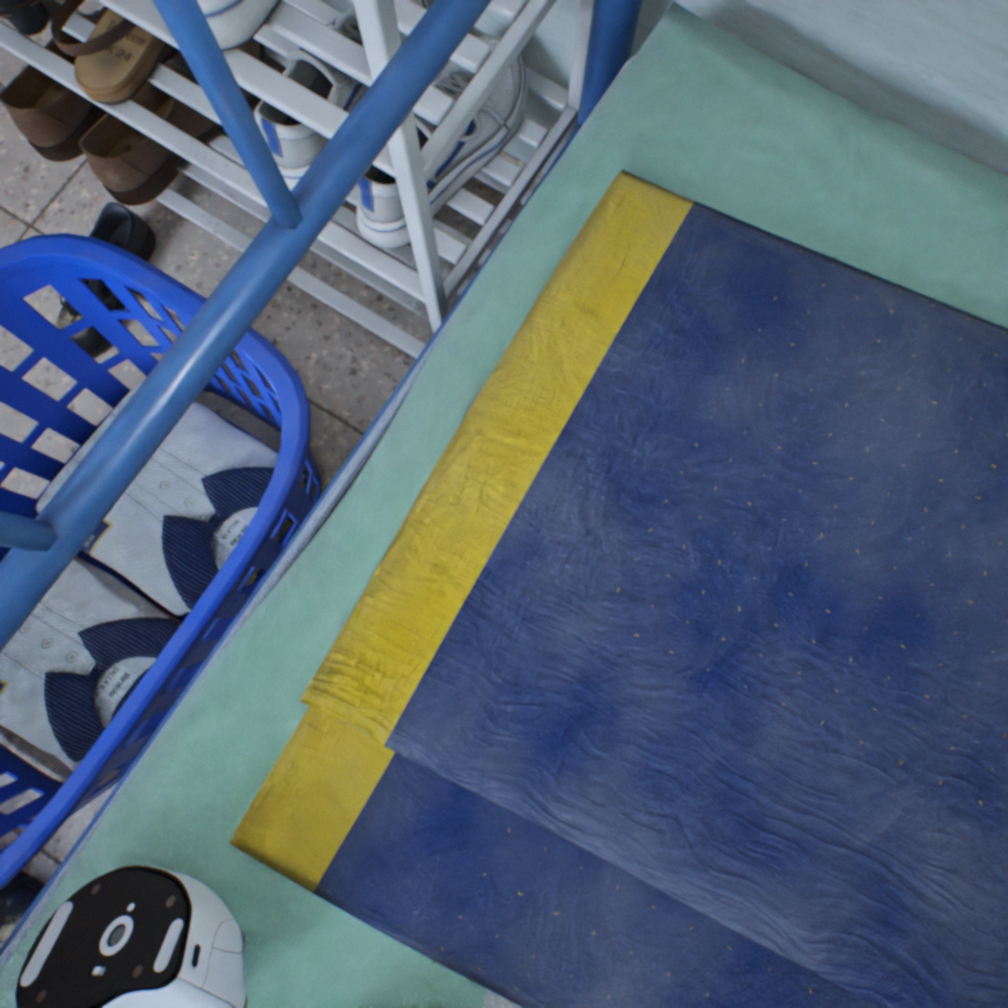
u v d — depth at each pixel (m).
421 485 0.457
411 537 0.428
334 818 0.406
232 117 0.257
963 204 0.496
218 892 0.411
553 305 0.455
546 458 0.438
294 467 0.614
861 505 0.434
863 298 0.467
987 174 0.501
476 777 0.402
